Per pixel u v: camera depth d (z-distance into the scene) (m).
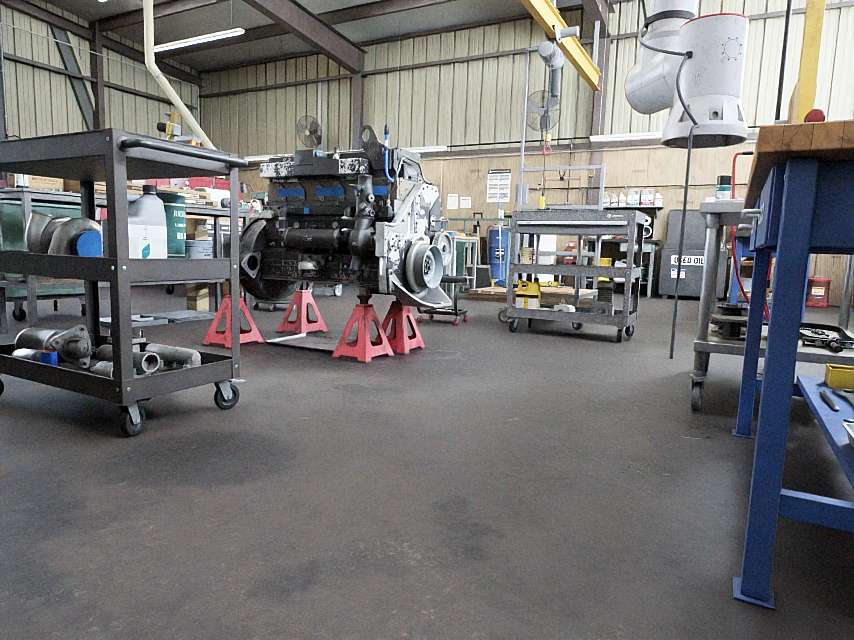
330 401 2.330
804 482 1.638
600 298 4.329
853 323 5.999
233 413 2.123
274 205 3.545
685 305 7.579
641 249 4.410
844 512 0.988
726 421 2.227
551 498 1.476
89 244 2.149
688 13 1.141
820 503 1.004
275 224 3.563
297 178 3.436
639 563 1.177
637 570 1.151
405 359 3.265
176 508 1.354
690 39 1.035
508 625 0.968
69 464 1.596
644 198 9.147
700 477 1.650
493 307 6.467
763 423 1.023
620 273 4.050
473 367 3.103
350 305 6.177
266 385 2.560
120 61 12.114
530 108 9.641
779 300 0.993
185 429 1.925
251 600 1.014
